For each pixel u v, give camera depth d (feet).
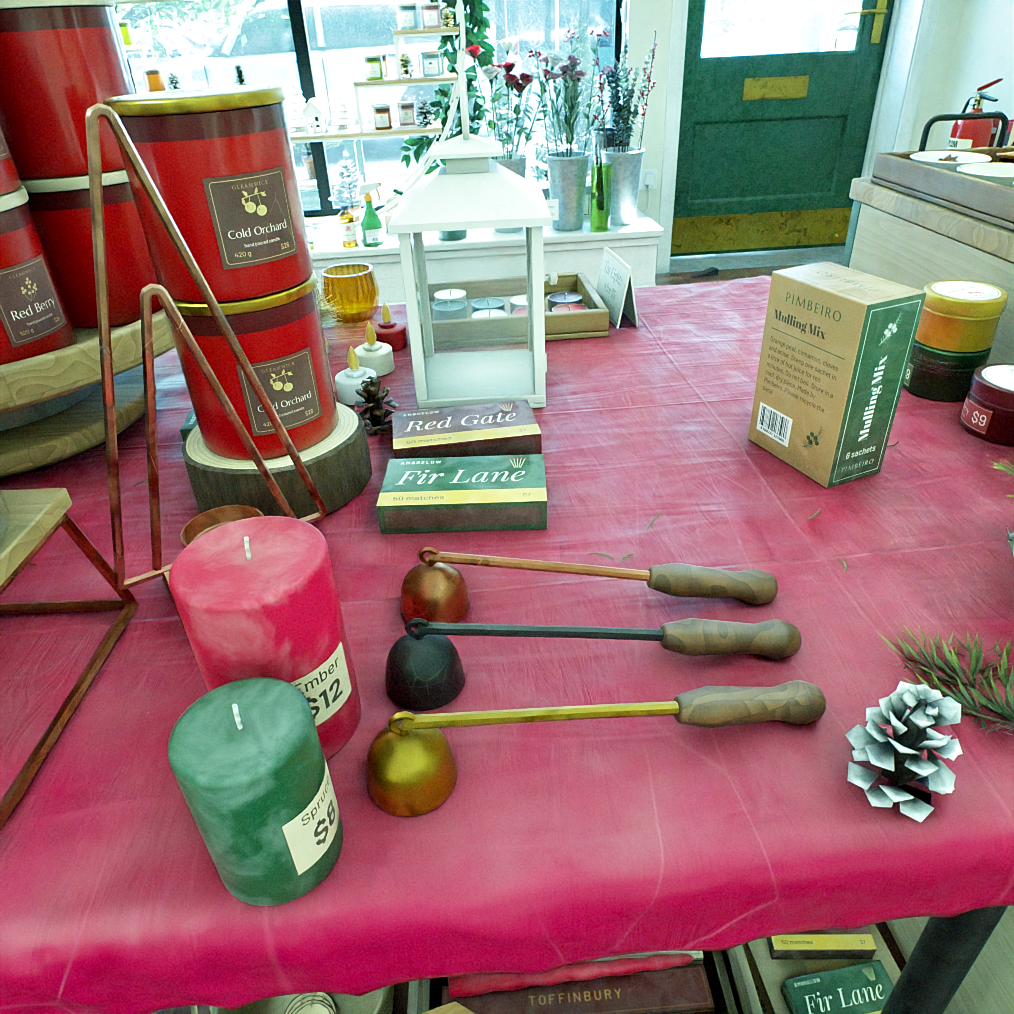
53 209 1.713
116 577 1.324
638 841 0.990
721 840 0.986
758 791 1.044
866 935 2.657
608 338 2.557
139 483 1.846
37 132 1.624
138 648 1.347
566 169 9.193
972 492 1.660
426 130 9.070
